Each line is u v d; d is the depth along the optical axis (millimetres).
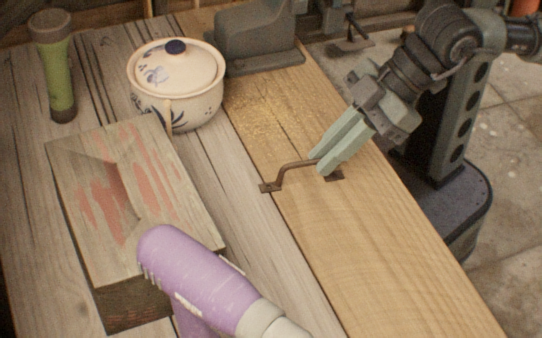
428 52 889
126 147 893
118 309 789
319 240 937
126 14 2366
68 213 812
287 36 1177
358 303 870
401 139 929
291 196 988
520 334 1848
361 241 939
